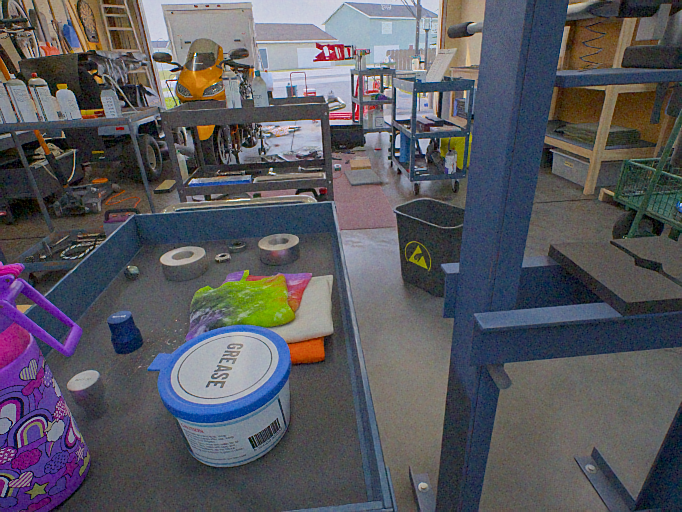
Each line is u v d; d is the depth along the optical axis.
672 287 0.507
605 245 0.621
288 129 6.633
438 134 3.036
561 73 0.427
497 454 1.151
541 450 1.157
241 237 0.815
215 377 0.350
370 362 1.518
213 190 1.980
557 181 3.460
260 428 0.344
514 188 0.442
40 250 2.240
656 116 2.666
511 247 0.475
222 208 0.858
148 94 4.598
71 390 0.385
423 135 3.030
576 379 1.397
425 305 1.845
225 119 1.839
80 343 0.523
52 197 3.566
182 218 0.787
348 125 5.115
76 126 1.746
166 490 0.337
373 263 2.239
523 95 0.398
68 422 0.330
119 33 6.469
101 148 3.687
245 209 0.790
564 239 2.415
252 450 0.350
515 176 0.435
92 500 0.332
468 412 0.602
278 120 1.860
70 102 1.749
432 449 1.174
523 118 0.408
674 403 1.287
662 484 0.873
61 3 5.217
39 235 2.829
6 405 0.278
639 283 0.518
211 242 0.799
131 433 0.391
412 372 1.461
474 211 0.520
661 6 0.408
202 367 0.362
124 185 3.927
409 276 1.993
